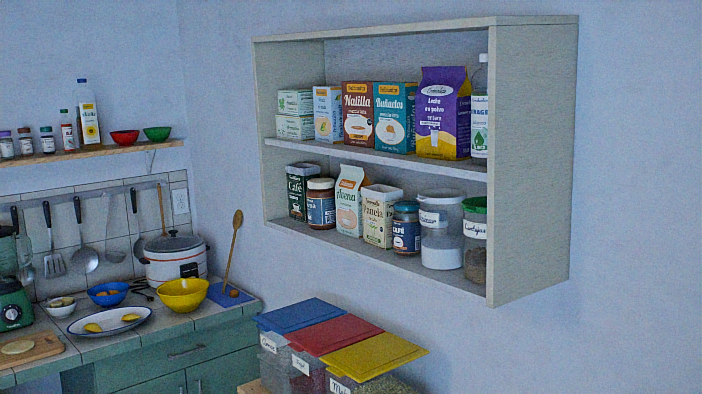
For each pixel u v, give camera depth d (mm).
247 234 2660
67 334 2344
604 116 1316
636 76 1250
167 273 2685
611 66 1286
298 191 1938
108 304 2551
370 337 1838
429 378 1890
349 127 1703
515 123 1254
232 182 2690
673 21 1179
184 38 2824
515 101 1244
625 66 1264
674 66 1190
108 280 2832
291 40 1791
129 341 2283
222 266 2907
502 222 1277
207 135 2805
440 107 1412
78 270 2749
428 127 1449
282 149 1982
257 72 1891
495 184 1246
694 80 1167
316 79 2017
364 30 1472
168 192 2933
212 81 2681
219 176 2778
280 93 1891
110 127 2746
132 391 2366
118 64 2726
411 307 1902
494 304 1301
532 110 1278
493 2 1487
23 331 2388
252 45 1878
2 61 2472
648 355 1327
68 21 2587
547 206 1356
